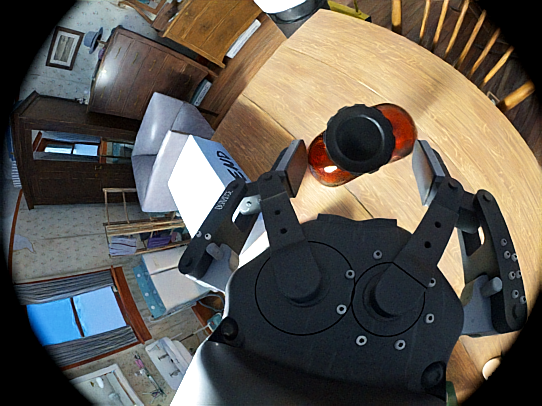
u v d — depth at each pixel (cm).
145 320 119.9
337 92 33.5
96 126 99.9
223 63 164.0
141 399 51.2
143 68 103.4
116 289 117.1
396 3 18.9
